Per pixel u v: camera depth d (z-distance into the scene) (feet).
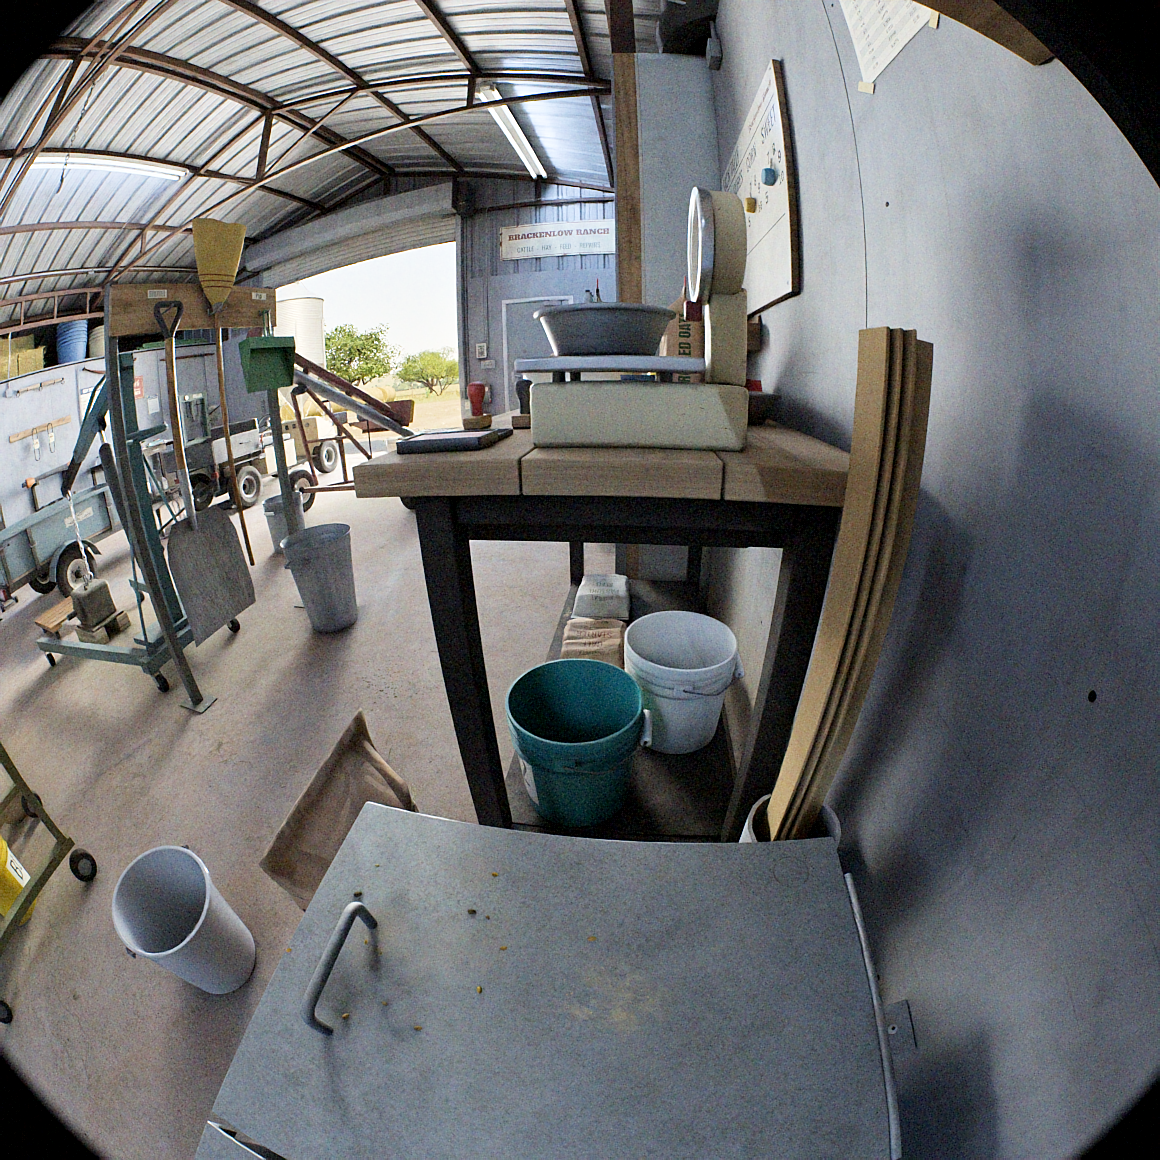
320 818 1.603
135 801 2.873
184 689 4.663
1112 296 0.372
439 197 15.002
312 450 17.719
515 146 11.993
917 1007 0.764
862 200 1.345
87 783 2.797
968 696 1.008
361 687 5.068
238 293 4.306
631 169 4.327
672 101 3.804
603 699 3.067
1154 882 0.222
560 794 2.531
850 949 0.787
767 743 2.056
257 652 5.619
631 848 1.161
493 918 0.954
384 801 1.895
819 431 2.274
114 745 3.448
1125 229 0.251
